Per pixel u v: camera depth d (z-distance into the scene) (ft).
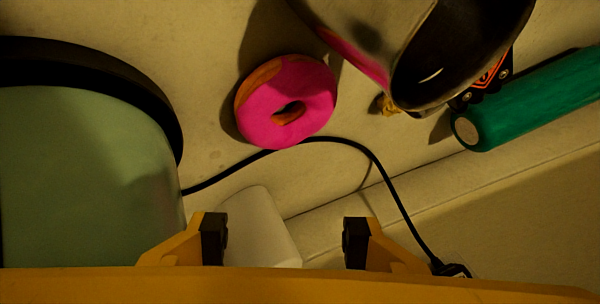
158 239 0.682
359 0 0.699
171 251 0.471
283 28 1.026
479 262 1.795
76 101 0.766
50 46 0.792
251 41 1.011
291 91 1.033
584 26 1.705
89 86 0.814
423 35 0.912
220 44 0.978
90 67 0.808
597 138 2.204
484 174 2.046
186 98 1.057
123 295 0.369
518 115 1.610
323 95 1.107
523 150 2.151
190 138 1.176
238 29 0.970
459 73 0.822
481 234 1.884
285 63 1.022
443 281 0.398
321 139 1.451
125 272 0.398
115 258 0.609
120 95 0.860
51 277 0.392
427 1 0.597
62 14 0.791
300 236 1.806
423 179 2.023
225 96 1.110
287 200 1.732
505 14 0.750
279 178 1.565
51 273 0.399
